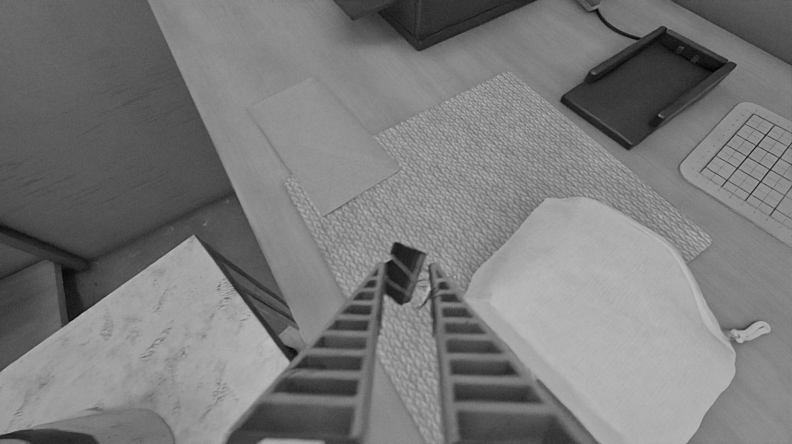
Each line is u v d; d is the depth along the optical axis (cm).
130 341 45.0
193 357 43.7
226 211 142.9
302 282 33.5
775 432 26.4
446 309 15.1
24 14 73.1
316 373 11.6
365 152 40.3
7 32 73.7
